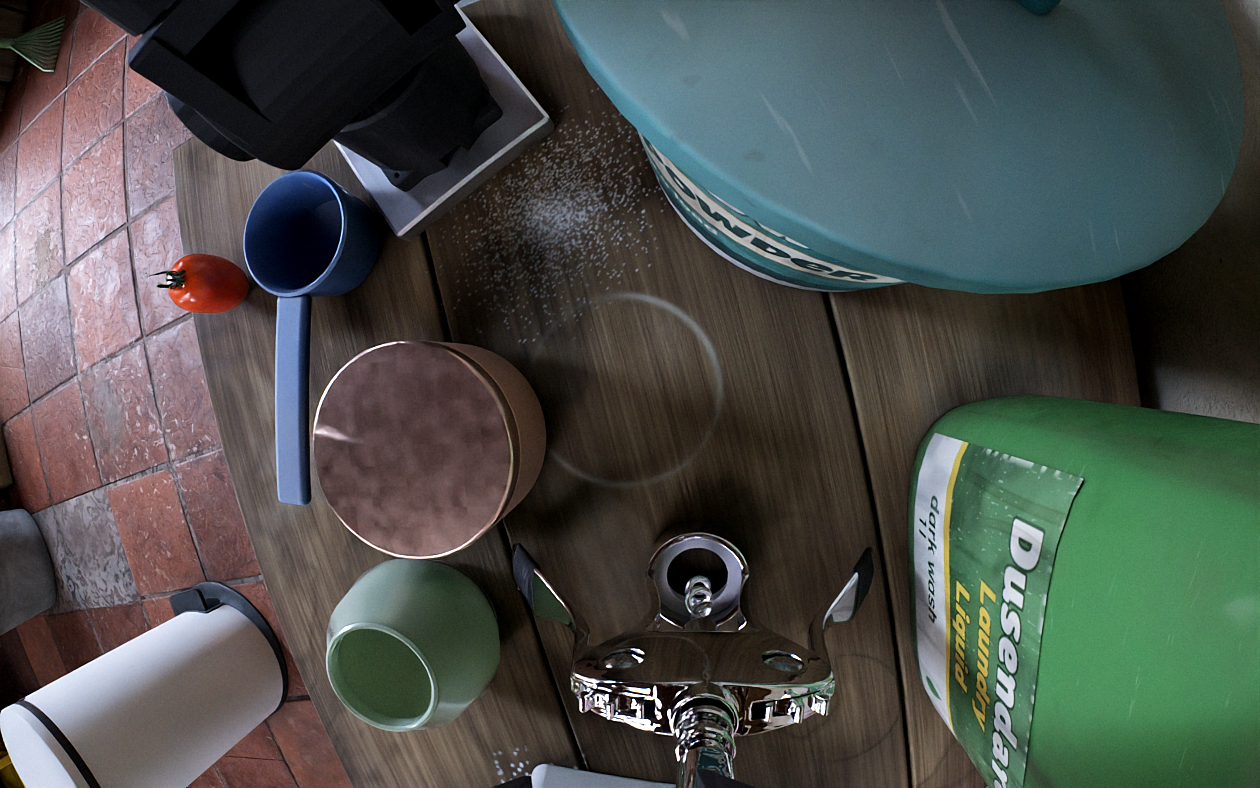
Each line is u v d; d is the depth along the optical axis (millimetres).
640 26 89
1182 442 102
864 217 91
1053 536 127
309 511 266
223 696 933
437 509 193
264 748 1176
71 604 1216
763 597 248
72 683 689
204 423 1092
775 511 244
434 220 240
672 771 262
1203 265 175
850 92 87
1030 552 136
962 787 249
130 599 1178
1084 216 85
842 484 240
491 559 258
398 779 279
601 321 242
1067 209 85
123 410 1118
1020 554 141
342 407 193
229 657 996
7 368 1165
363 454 194
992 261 89
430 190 229
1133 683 88
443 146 210
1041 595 128
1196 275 182
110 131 1056
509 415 192
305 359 223
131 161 1054
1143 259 86
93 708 671
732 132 91
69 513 1178
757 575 247
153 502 1132
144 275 1076
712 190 104
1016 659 140
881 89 87
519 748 268
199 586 1133
